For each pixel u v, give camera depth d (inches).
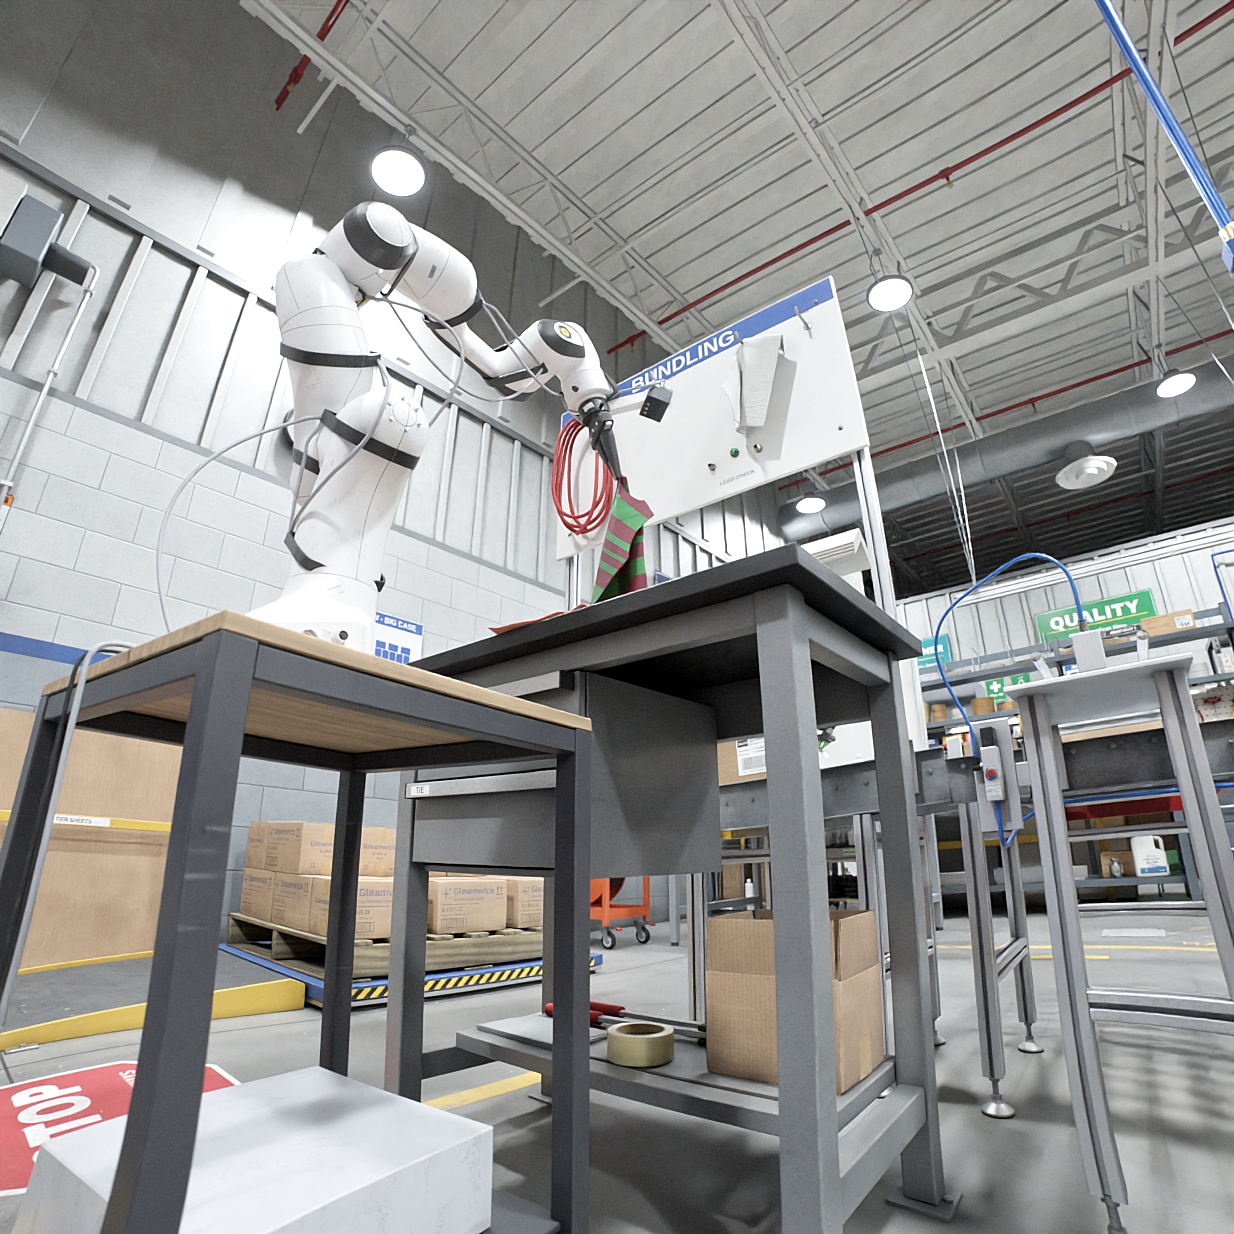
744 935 37.71
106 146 117.94
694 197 210.13
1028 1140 39.03
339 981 34.33
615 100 178.89
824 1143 24.17
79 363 108.44
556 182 202.20
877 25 152.74
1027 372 288.89
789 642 31.62
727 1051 36.11
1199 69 164.25
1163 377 219.20
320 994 76.58
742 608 34.12
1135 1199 32.47
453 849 43.75
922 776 55.56
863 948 36.57
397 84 171.99
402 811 48.41
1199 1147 37.47
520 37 161.19
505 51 164.62
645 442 66.33
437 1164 21.72
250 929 105.29
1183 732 31.89
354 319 32.80
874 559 48.23
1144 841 140.44
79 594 101.19
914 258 230.21
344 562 29.36
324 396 32.59
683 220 221.00
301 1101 25.76
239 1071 53.43
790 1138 24.73
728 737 50.25
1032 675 278.54
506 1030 44.73
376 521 30.95
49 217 100.06
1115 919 132.11
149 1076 13.47
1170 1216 31.20
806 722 30.71
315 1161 20.59
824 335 55.29
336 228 33.46
